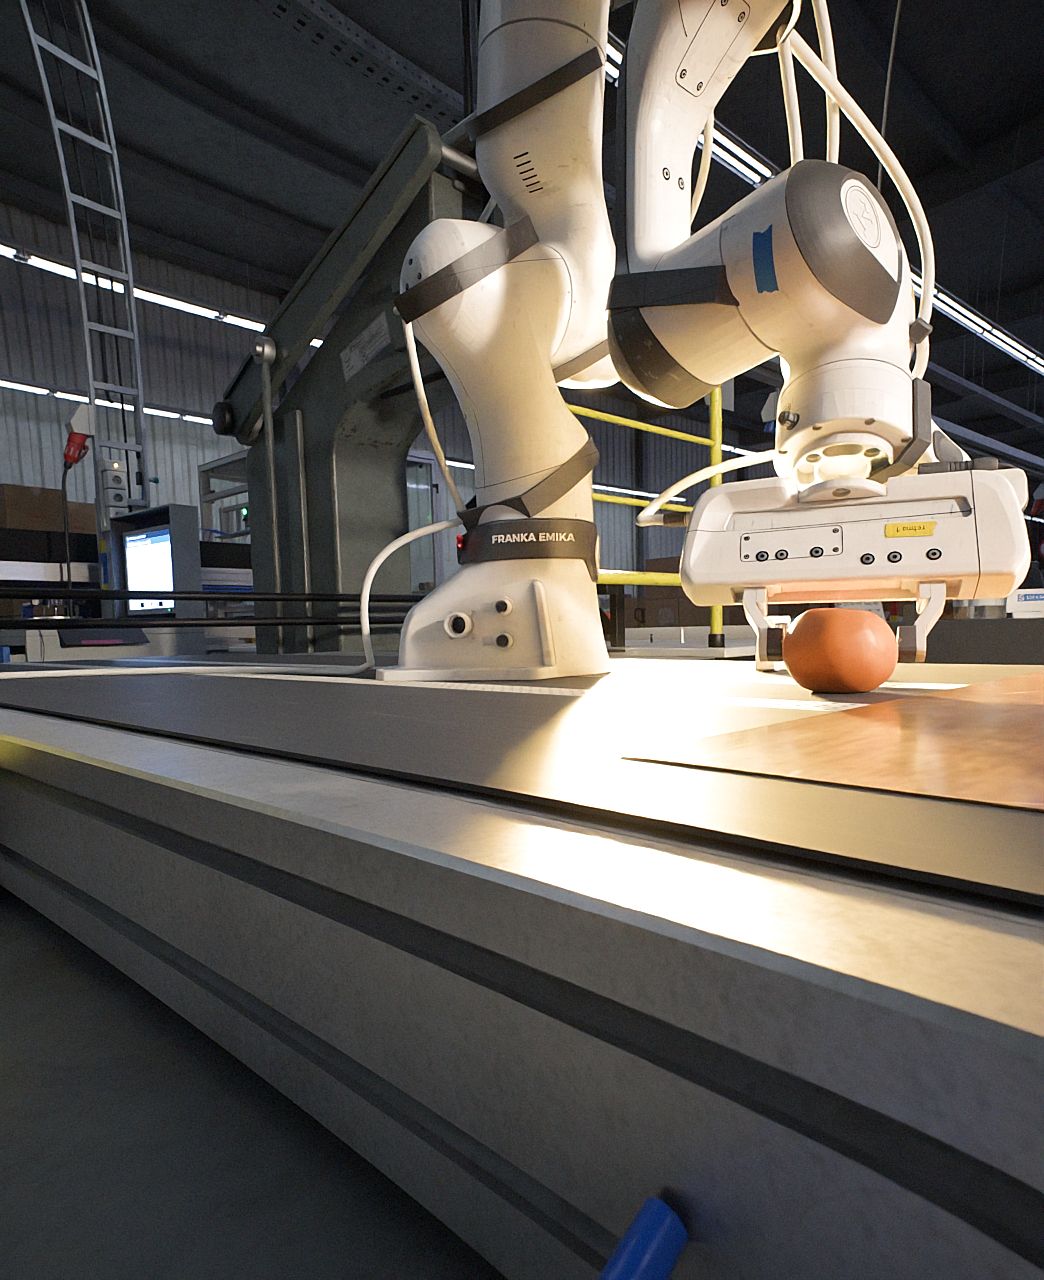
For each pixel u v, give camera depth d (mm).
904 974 113
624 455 20963
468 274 654
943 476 517
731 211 528
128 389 3807
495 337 681
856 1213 114
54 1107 257
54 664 1393
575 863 166
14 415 11529
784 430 560
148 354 12695
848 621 480
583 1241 158
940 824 181
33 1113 256
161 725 417
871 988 111
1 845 464
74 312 12007
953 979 112
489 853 175
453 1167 176
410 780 264
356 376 1989
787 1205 121
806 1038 117
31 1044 296
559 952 150
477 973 178
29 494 6697
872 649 474
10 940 394
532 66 682
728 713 402
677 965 132
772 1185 122
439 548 5163
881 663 478
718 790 220
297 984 221
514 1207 163
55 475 11861
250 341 13849
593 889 150
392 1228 198
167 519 3343
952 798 204
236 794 248
